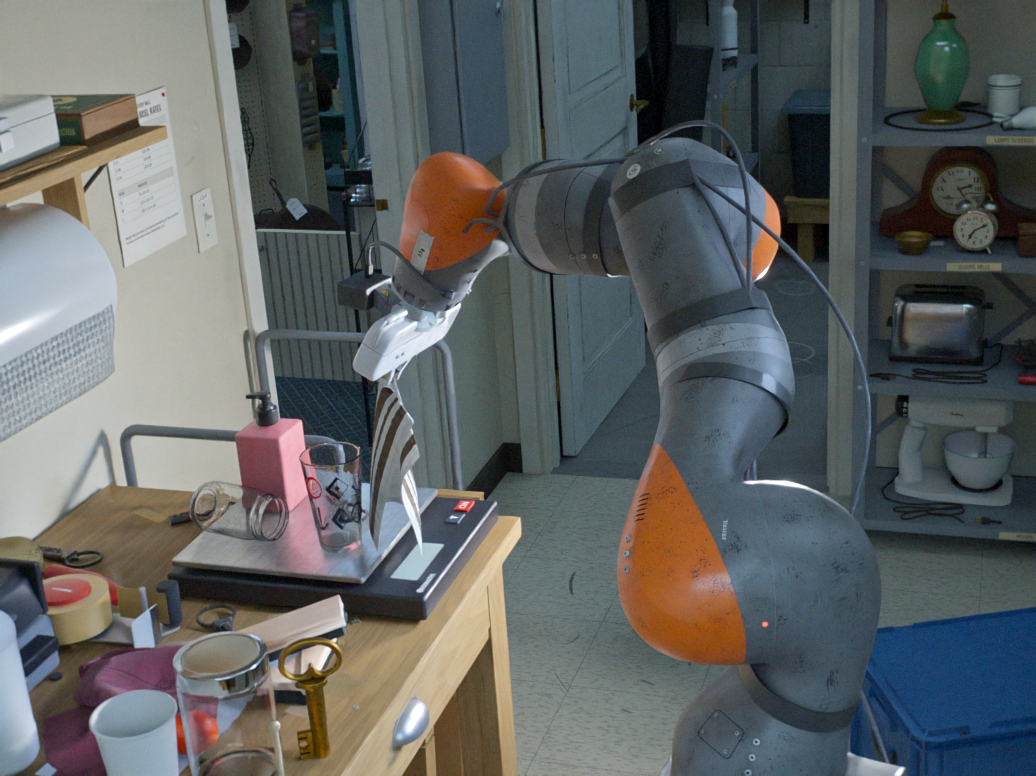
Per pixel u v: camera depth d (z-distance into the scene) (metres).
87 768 1.775
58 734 1.852
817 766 1.404
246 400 3.067
